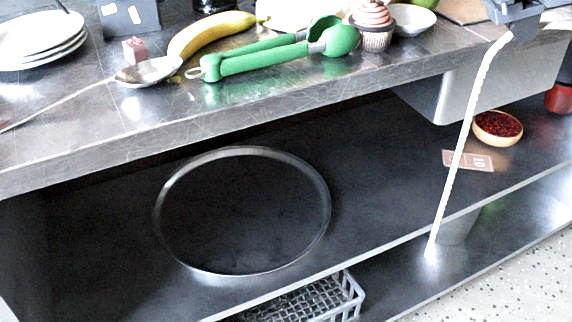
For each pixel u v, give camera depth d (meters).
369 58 0.583
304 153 1.144
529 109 1.286
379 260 1.275
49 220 0.975
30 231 0.811
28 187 0.444
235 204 1.005
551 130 1.202
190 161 1.101
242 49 0.553
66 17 0.649
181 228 0.951
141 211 0.995
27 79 0.567
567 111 1.219
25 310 0.626
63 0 0.801
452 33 0.646
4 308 0.558
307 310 1.155
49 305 0.773
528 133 1.192
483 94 0.799
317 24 0.605
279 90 0.523
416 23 0.647
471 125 1.226
